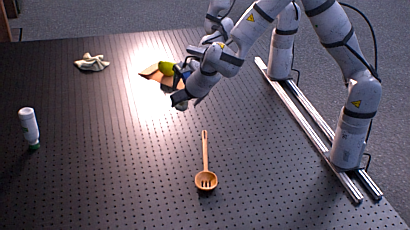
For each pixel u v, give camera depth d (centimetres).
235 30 117.2
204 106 176.3
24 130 146.3
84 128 162.2
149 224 127.0
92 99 177.6
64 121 165.2
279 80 190.6
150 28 397.6
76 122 164.9
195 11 432.5
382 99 315.0
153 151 153.7
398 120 294.8
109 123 165.1
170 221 128.2
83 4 435.8
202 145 155.2
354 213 133.2
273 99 182.1
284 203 135.4
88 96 179.2
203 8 439.3
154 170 145.3
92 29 391.4
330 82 331.8
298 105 179.1
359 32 405.0
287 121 170.0
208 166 147.7
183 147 155.3
